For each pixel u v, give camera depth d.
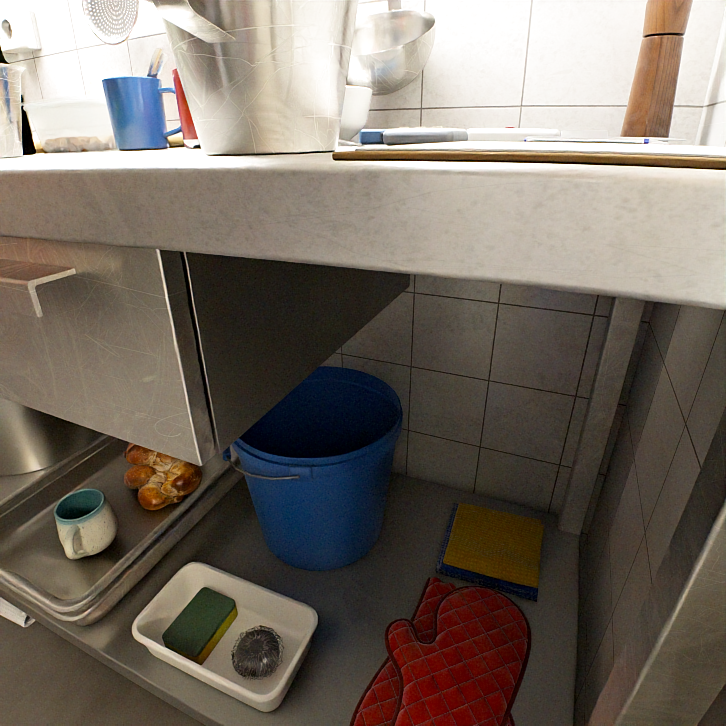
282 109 0.258
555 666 0.614
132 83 0.590
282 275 0.388
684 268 0.135
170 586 0.676
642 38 0.557
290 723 0.558
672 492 0.446
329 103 0.274
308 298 0.437
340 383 0.882
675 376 0.508
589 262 0.146
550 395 0.805
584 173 0.137
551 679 0.599
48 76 0.972
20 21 0.896
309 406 0.901
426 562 0.780
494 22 0.616
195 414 0.318
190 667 0.566
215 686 0.585
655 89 0.507
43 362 0.367
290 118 0.262
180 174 0.197
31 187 0.240
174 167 0.198
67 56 0.930
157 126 0.630
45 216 0.245
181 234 0.210
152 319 0.290
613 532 0.669
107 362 0.329
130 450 0.940
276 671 0.616
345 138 0.535
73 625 0.674
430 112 0.698
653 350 0.634
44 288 0.325
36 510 0.845
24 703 0.743
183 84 0.270
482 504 0.902
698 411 0.416
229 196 0.191
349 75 0.594
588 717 0.576
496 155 0.165
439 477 0.981
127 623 0.679
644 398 0.637
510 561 0.741
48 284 0.321
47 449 1.002
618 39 0.568
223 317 0.327
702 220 0.129
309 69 0.253
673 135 0.586
